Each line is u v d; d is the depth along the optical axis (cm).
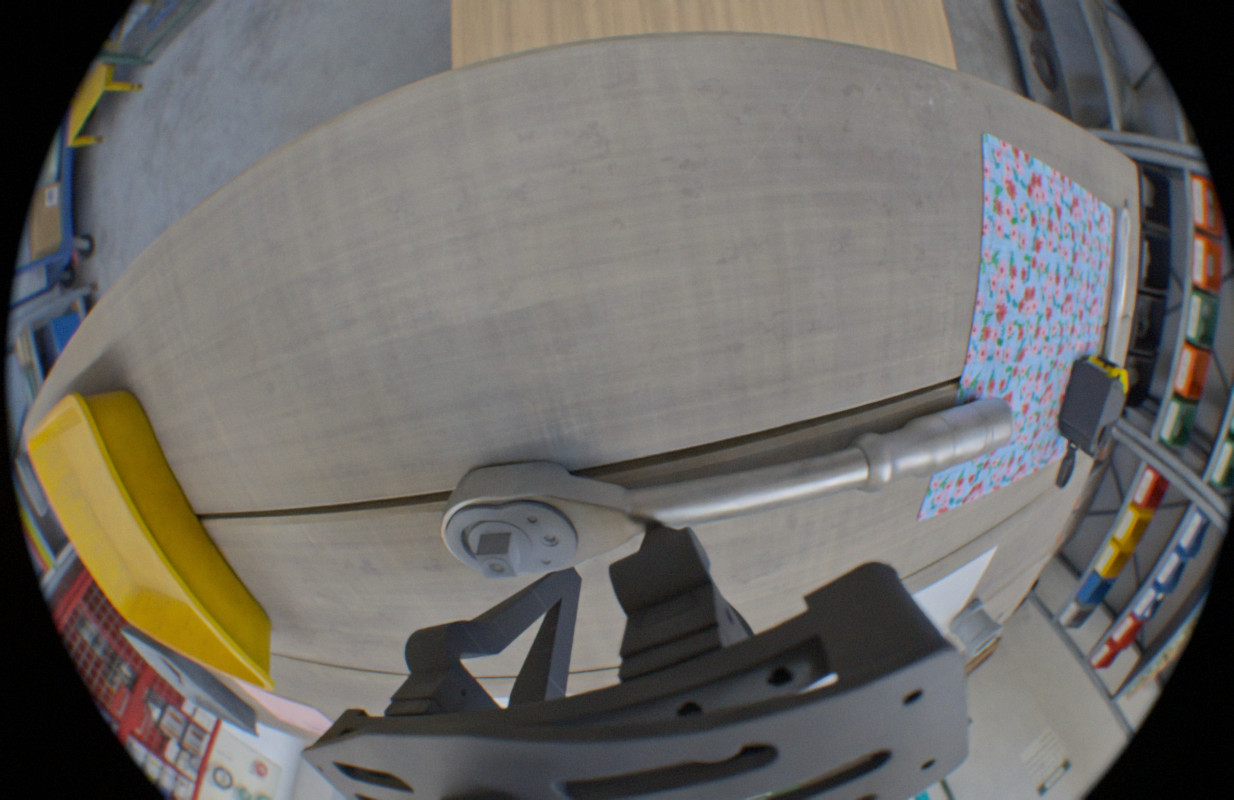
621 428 14.3
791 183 11.7
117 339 9.6
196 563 12.5
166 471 12.2
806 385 14.5
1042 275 13.7
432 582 16.6
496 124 10.2
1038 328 15.0
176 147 59.1
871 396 15.1
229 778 62.6
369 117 9.4
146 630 13.0
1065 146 10.9
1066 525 91.8
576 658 19.9
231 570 15.7
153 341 10.4
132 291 9.2
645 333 13.1
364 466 13.9
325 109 70.1
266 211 9.8
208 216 9.2
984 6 63.2
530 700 10.2
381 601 17.1
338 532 15.1
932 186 11.9
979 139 11.1
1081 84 55.0
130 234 63.5
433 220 11.0
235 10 45.1
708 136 10.9
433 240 11.3
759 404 14.6
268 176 9.4
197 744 49.9
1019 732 86.3
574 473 15.8
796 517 17.1
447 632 8.9
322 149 9.5
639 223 11.8
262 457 13.3
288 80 63.5
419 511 15.0
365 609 17.3
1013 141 11.0
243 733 99.2
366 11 60.6
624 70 9.9
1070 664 82.7
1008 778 65.0
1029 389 16.6
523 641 18.9
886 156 11.4
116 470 8.0
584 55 9.6
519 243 11.7
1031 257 13.3
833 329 13.7
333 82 67.4
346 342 12.1
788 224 12.2
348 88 69.2
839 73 10.2
